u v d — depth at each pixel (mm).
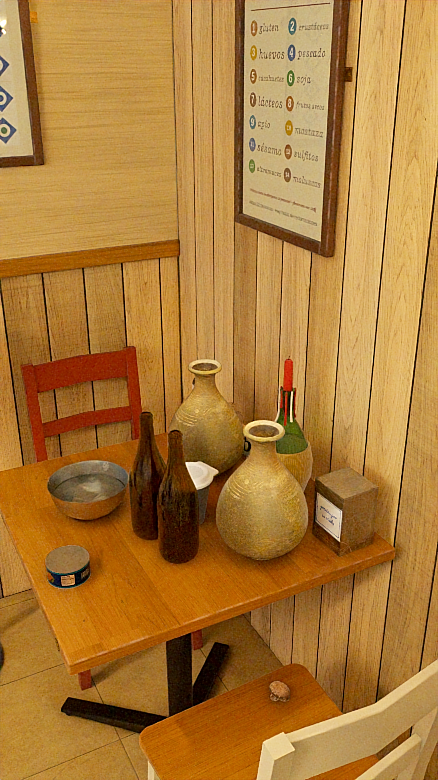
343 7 1387
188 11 1968
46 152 2039
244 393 2107
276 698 1531
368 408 1591
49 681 2177
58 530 1604
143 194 2211
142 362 2421
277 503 1419
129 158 2152
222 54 1852
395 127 1348
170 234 2300
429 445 1434
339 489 1492
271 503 1416
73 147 2067
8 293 2135
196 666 2230
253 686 1573
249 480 1432
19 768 1913
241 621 2406
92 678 2188
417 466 1479
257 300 1935
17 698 2120
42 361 2260
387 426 1541
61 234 2142
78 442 2422
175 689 1870
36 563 1500
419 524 1509
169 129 2175
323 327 1683
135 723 1987
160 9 2038
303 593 2020
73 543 1561
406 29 1277
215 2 1833
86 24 1965
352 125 1457
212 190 2045
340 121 1474
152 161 2187
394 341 1467
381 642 1721
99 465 1724
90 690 2147
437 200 1290
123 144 2129
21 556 1524
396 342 1462
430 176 1293
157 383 2477
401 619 1630
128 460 1878
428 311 1364
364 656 1799
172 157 2211
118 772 1902
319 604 1952
